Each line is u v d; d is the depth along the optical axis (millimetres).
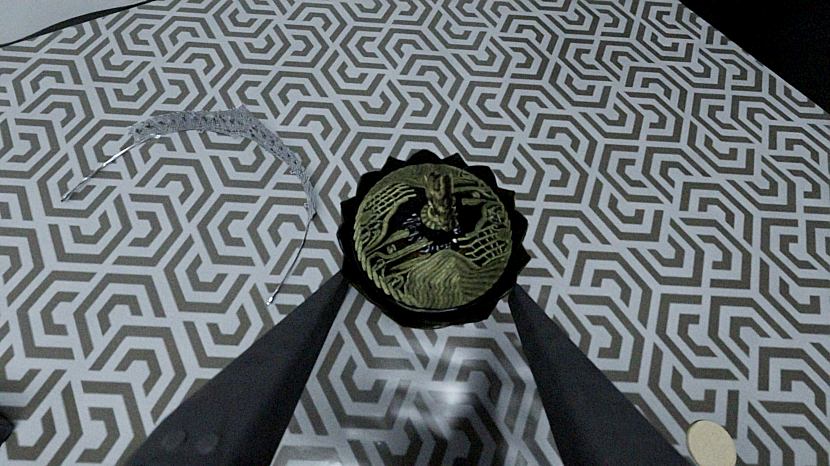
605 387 109
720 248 233
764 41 711
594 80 290
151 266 213
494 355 201
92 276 209
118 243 218
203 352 195
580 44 306
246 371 104
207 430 84
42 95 260
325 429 183
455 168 187
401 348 200
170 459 77
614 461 84
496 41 303
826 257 234
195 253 217
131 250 216
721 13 608
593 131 268
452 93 278
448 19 312
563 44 305
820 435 191
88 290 206
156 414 182
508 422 187
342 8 312
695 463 183
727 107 284
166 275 211
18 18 274
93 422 180
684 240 235
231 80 274
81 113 255
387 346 200
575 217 238
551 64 295
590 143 264
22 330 196
